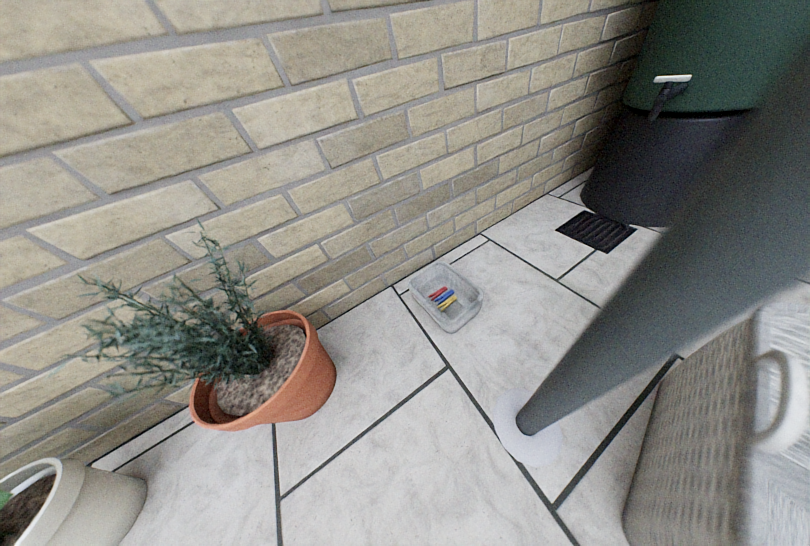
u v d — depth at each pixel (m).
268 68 0.355
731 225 0.075
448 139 0.607
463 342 0.608
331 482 0.446
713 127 0.591
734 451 0.222
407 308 0.725
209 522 0.435
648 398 0.455
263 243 0.492
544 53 0.625
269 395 0.420
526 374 0.526
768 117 0.064
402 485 0.425
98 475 0.429
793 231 0.066
